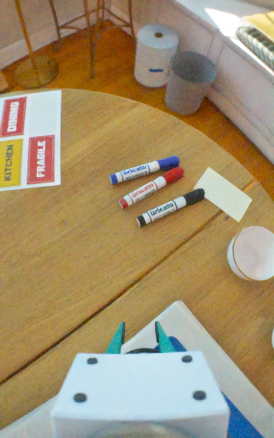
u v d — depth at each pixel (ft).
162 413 0.302
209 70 4.240
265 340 1.320
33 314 1.285
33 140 1.582
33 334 1.254
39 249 1.390
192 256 1.439
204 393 0.331
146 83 4.847
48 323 1.278
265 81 3.698
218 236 1.484
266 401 1.154
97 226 1.452
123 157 1.591
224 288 1.397
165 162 1.539
